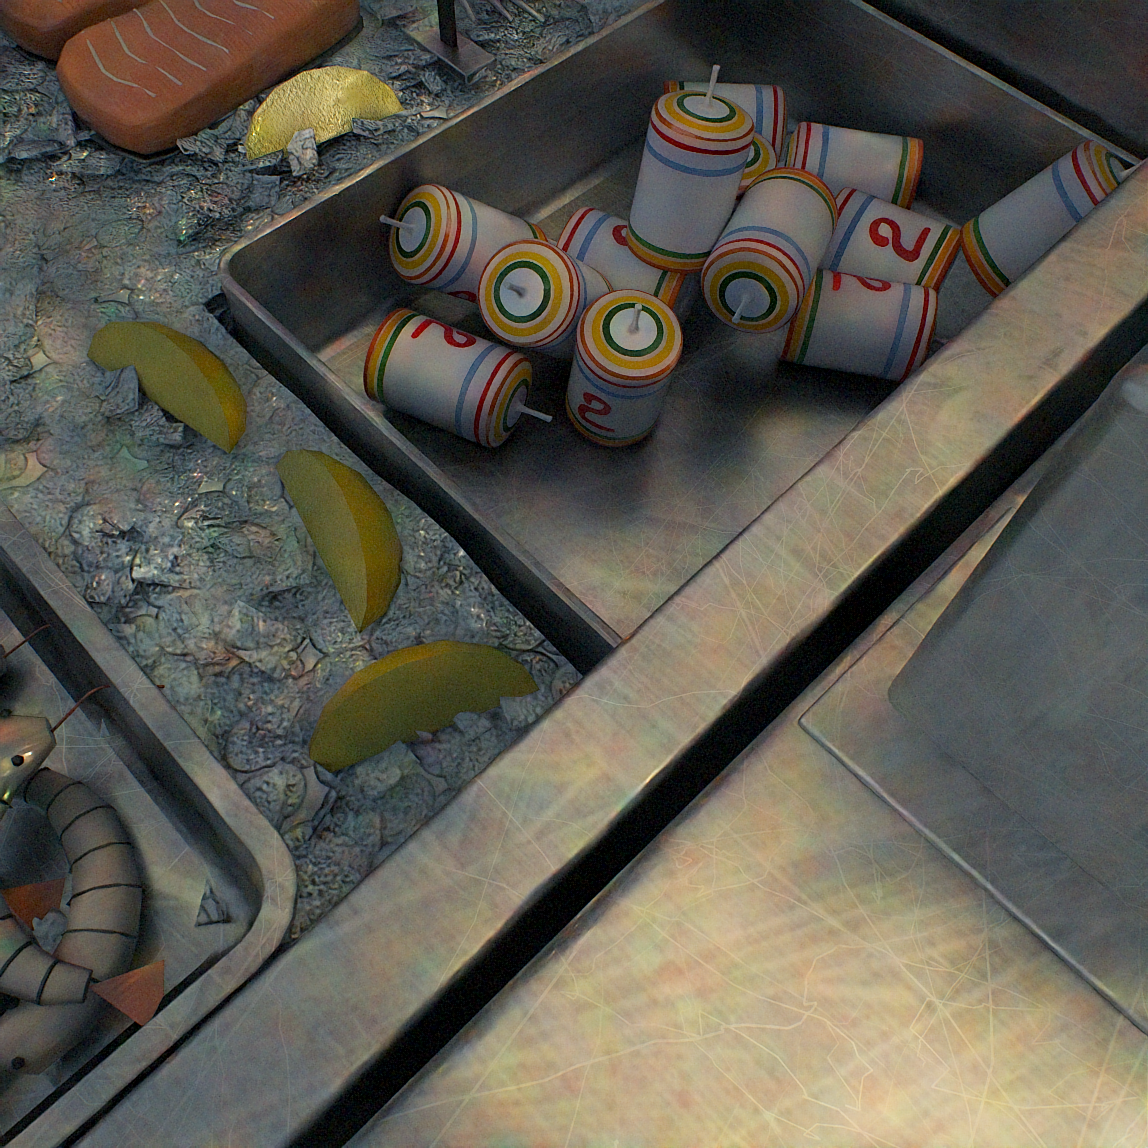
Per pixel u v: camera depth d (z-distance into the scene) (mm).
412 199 423
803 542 252
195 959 276
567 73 455
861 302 426
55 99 447
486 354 408
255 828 262
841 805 199
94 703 309
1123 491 131
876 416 267
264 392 383
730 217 445
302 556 341
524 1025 178
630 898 189
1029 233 417
